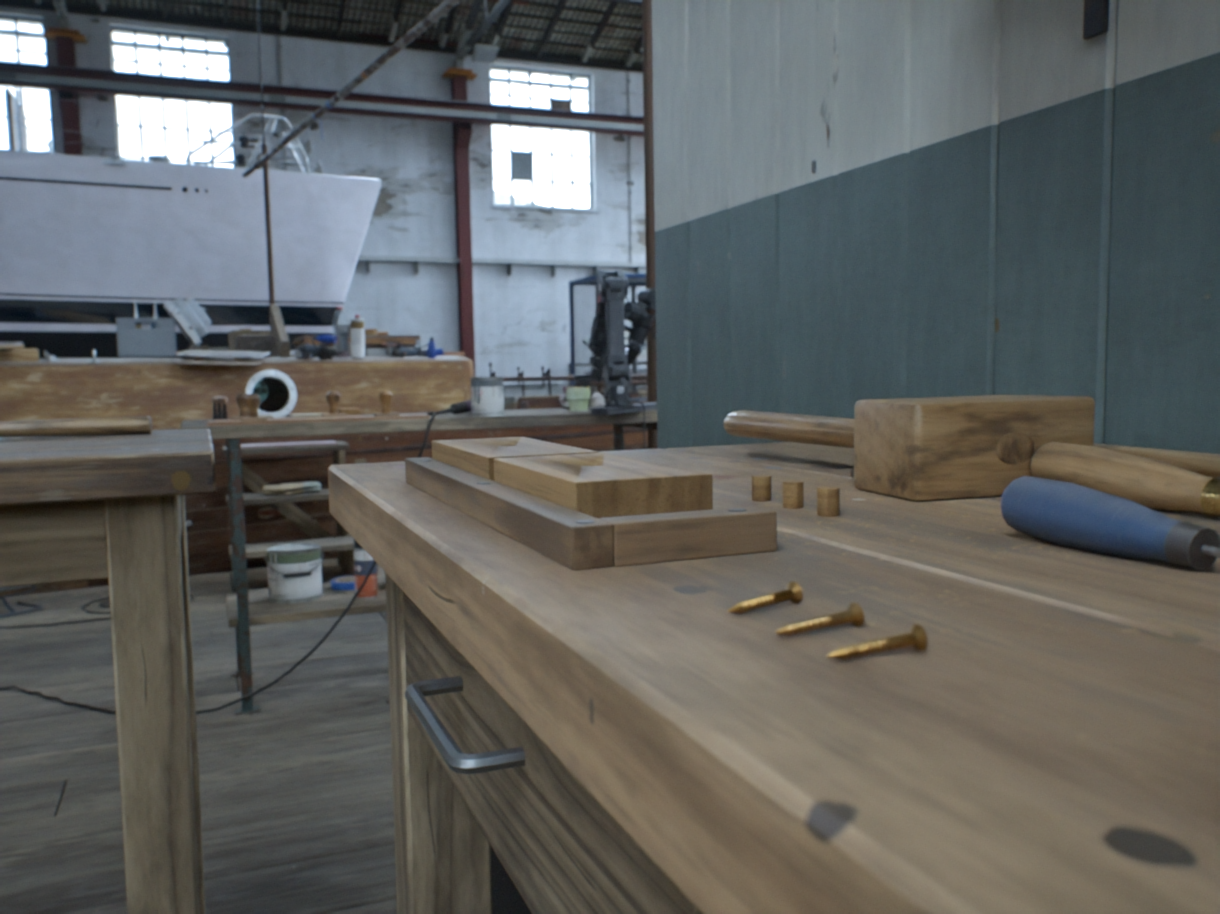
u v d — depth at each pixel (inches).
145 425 54.93
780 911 7.76
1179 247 33.24
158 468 41.47
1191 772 7.87
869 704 9.53
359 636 145.58
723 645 11.61
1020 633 11.93
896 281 46.62
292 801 90.03
